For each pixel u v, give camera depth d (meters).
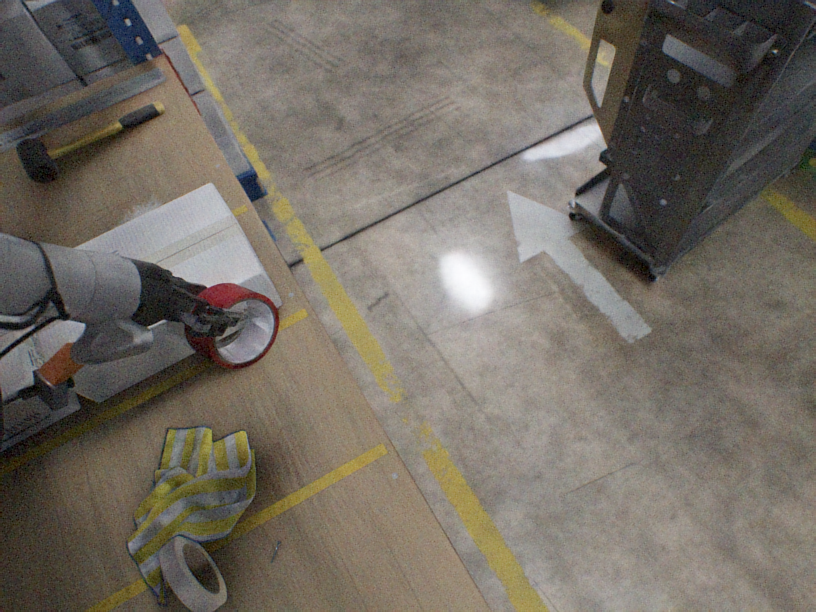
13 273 0.433
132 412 0.943
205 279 0.903
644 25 1.270
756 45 1.049
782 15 1.031
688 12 1.108
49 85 1.520
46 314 0.489
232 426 0.914
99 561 0.836
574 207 1.912
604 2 1.308
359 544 0.812
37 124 1.292
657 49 1.288
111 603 0.807
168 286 0.593
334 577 0.794
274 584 0.798
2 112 1.519
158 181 1.183
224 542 0.830
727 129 1.274
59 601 0.816
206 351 0.708
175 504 0.812
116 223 1.141
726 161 1.332
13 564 0.847
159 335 0.892
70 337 0.877
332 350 0.960
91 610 0.805
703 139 1.349
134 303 0.554
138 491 0.879
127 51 1.339
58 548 0.851
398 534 0.813
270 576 0.803
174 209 0.978
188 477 0.852
